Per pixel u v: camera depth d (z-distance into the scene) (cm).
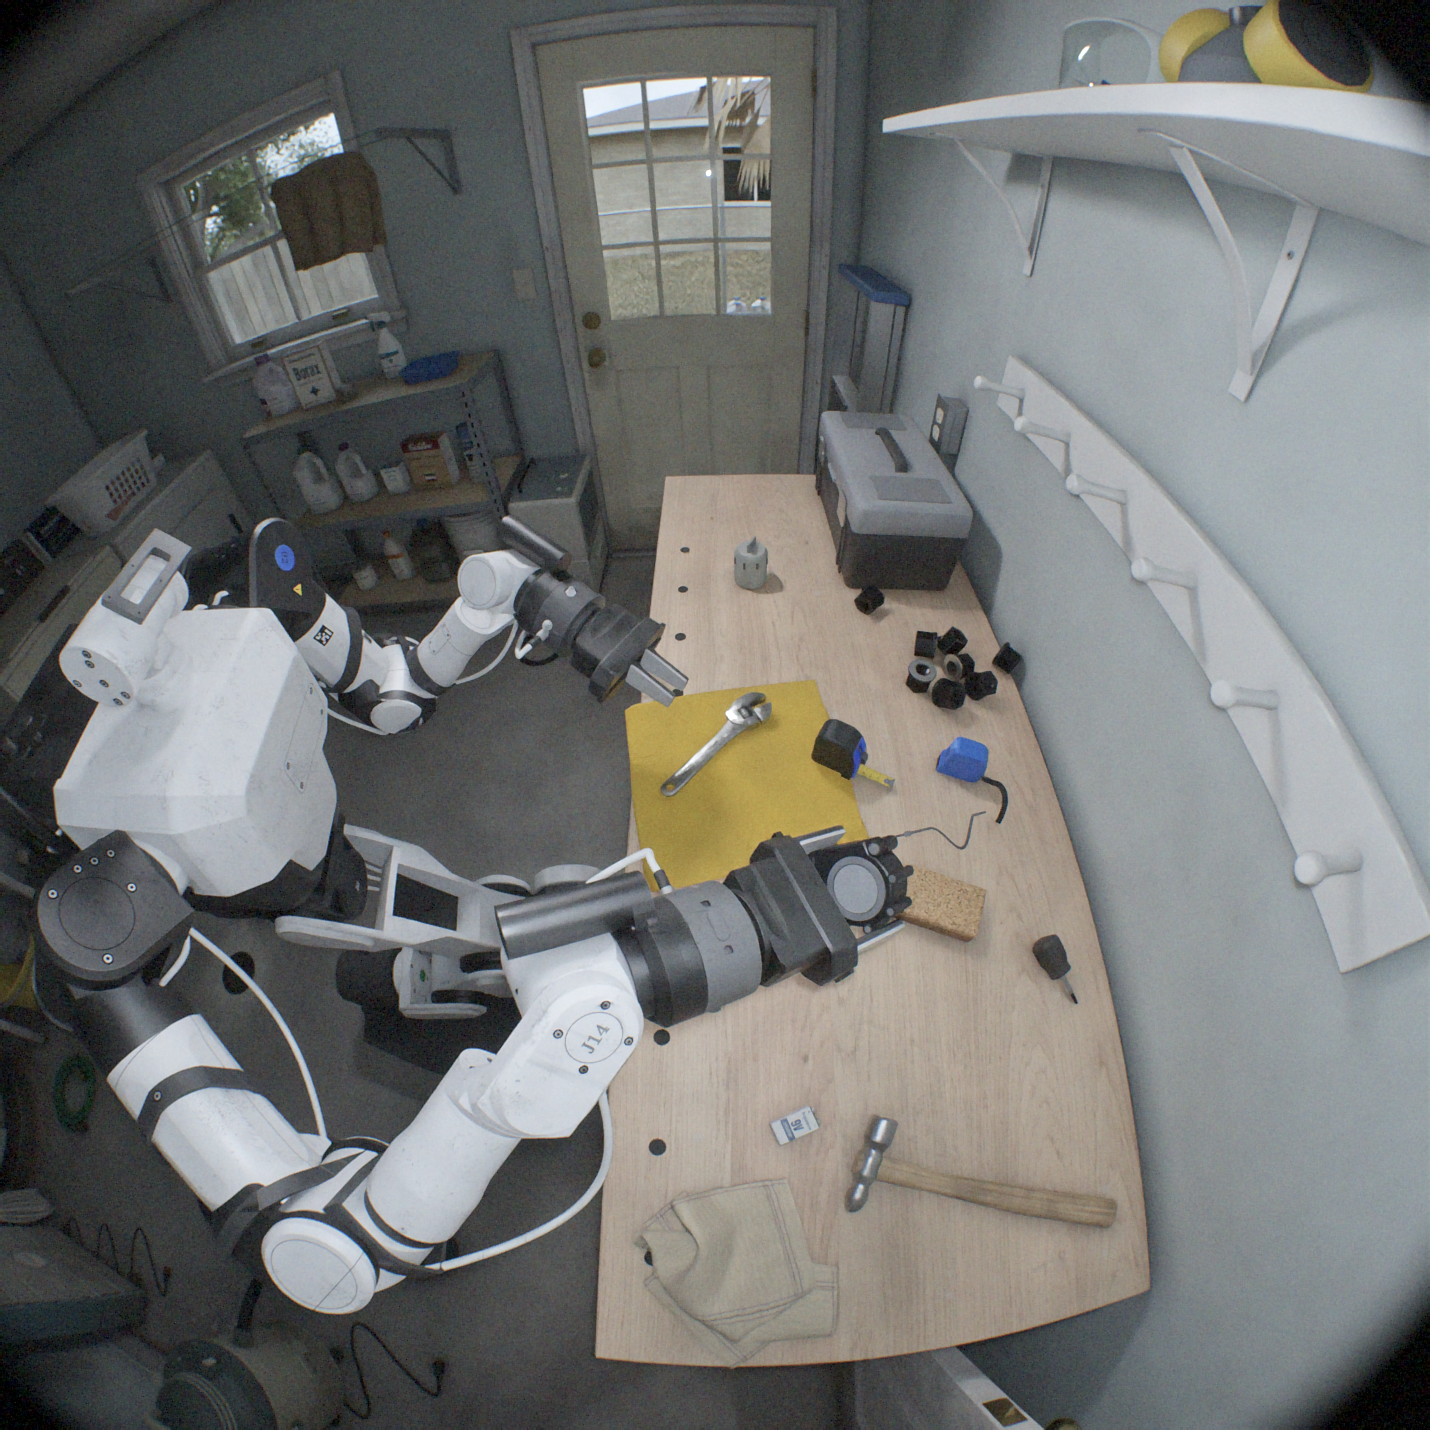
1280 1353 13.7
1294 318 24.1
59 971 20.9
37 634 115.4
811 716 80.1
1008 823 67.6
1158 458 45.8
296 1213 22.2
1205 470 39.2
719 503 116.1
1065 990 53.5
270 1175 23.9
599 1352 33.9
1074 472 59.8
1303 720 29.3
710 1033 55.1
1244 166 17.4
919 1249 38.7
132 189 96.9
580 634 62.9
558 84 103.7
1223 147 15.8
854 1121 48.0
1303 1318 13.9
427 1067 110.4
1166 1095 40.2
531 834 167.4
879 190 114.7
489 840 166.6
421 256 144.4
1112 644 58.3
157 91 72.9
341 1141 32.1
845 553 94.4
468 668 212.4
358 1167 28.8
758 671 86.1
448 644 69.9
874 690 82.7
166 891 30.4
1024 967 56.0
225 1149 23.0
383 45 85.3
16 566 130.6
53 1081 103.4
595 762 182.6
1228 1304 21.3
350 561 252.4
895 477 87.6
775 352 176.5
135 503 158.9
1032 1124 44.9
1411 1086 15.0
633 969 32.2
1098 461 54.4
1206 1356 20.1
